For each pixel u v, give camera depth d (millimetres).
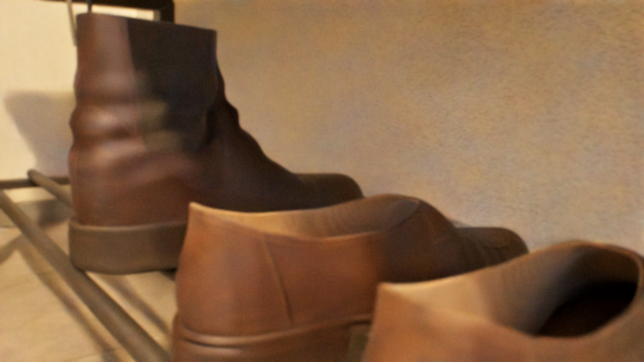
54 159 1115
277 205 478
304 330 270
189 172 426
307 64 723
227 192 453
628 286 364
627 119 418
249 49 830
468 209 542
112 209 402
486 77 514
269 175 475
